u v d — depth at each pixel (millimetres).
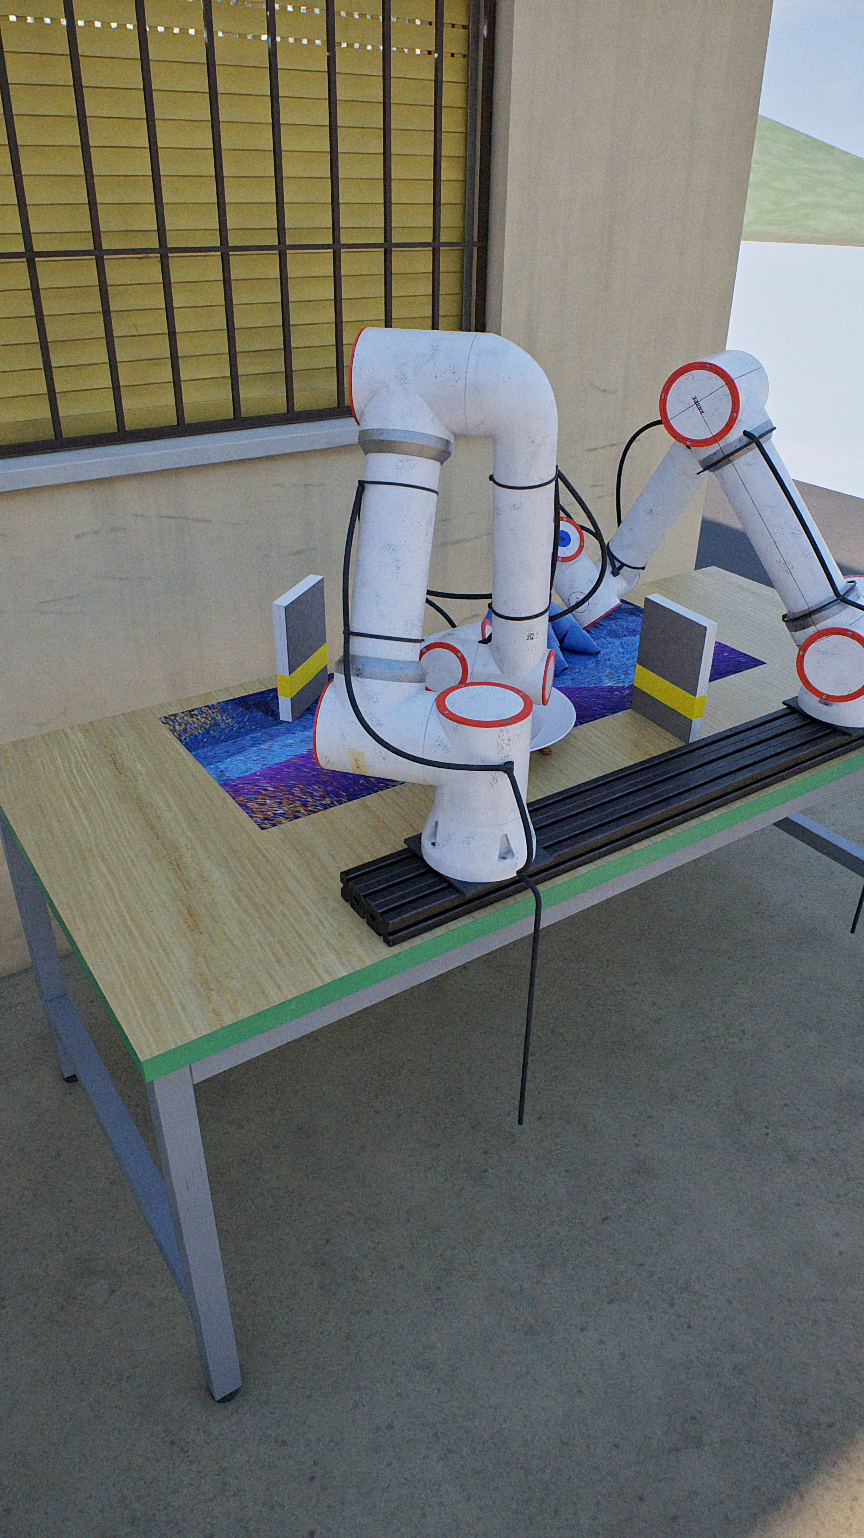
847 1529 1291
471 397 1130
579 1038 2065
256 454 1969
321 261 2035
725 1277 1607
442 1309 1556
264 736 1656
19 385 1823
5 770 1551
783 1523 1298
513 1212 1709
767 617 2154
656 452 2616
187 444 1911
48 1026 1895
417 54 1956
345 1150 1815
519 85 1973
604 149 2142
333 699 1223
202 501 1985
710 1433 1398
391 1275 1605
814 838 2345
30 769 1555
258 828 1422
